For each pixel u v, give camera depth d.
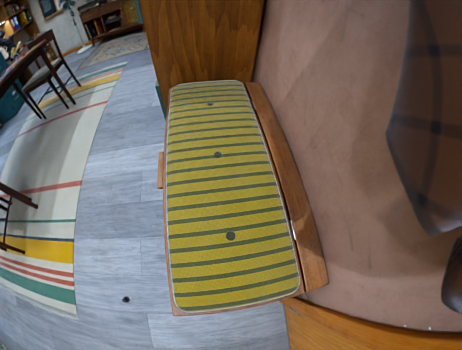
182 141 0.465
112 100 1.225
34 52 0.549
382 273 0.191
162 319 0.605
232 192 0.405
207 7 0.409
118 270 0.688
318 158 0.377
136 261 0.718
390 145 0.086
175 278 0.317
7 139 1.059
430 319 0.071
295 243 0.390
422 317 0.086
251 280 0.320
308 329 0.418
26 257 0.602
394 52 0.123
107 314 0.575
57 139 1.030
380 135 0.196
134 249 0.743
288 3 0.306
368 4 0.117
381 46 0.140
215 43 0.548
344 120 0.271
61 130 1.074
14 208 0.730
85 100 1.242
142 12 0.374
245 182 0.417
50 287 0.564
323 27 0.238
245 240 0.357
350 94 0.239
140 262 0.718
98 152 0.983
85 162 0.941
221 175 0.423
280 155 0.493
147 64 1.499
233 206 0.390
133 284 0.667
